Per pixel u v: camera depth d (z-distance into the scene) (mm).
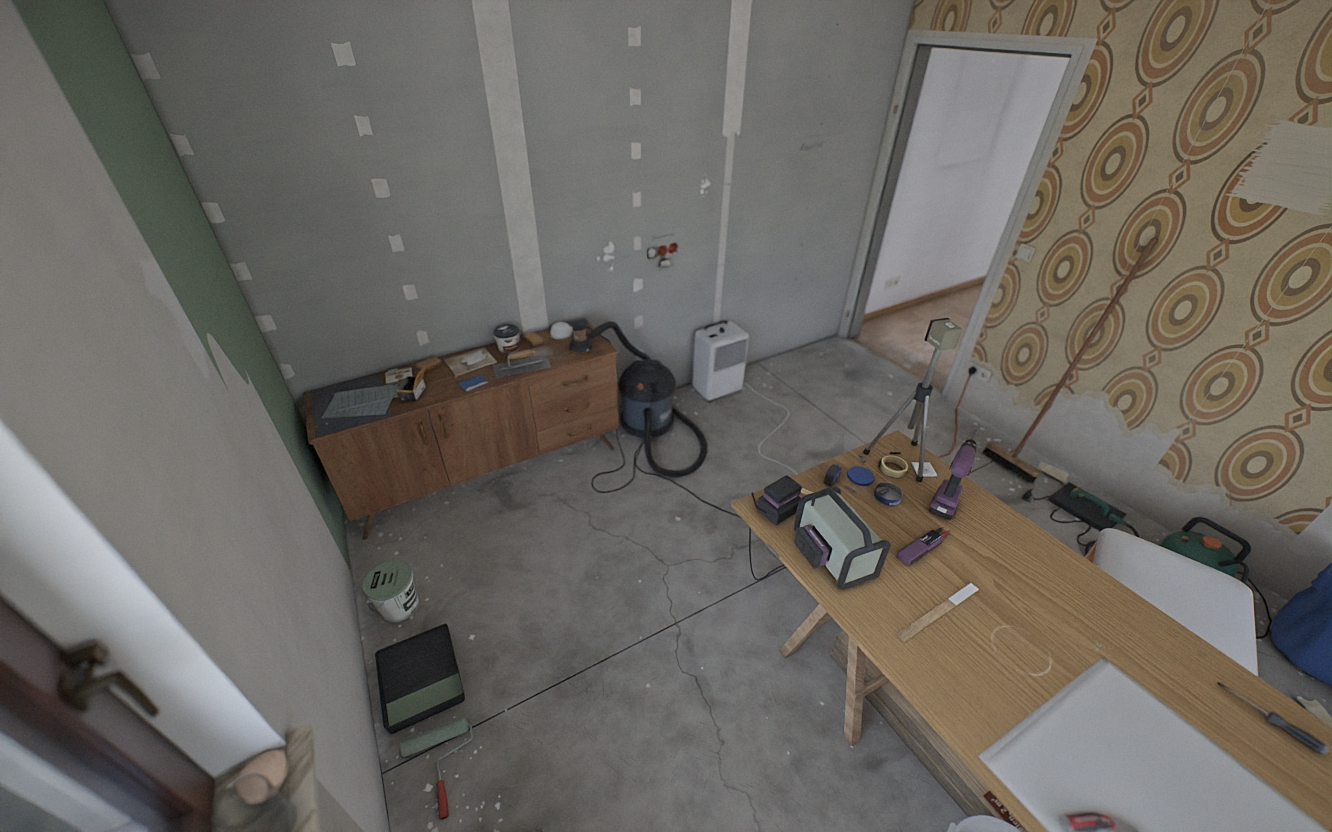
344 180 2342
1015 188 4696
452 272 2760
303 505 2208
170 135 2016
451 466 2862
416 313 2783
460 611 2561
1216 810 1267
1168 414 2709
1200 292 2474
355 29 2104
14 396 757
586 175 2823
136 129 1673
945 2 3054
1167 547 2608
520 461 3064
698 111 2927
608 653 2384
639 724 2152
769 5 2808
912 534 1919
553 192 2789
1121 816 1262
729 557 2772
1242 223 2296
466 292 2848
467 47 2301
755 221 3490
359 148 2308
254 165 2175
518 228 2800
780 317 4065
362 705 2090
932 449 3380
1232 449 2535
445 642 2399
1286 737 1386
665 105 2826
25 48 1129
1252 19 2113
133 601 924
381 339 2769
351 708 1925
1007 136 4297
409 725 2155
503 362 2900
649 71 2699
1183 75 2321
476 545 2864
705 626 2476
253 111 2090
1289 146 2124
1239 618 1764
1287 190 2161
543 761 2055
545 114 2579
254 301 2420
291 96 2119
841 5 2994
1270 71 2112
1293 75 2066
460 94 2377
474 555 2814
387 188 2433
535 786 1991
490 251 2795
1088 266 2823
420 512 3055
